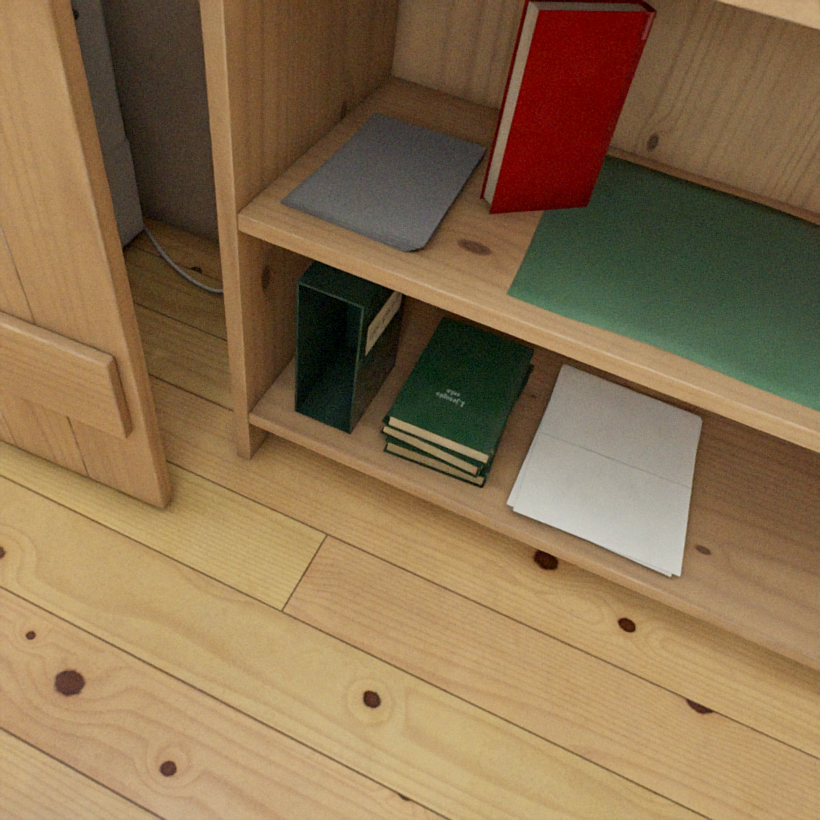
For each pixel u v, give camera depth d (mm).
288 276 868
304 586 873
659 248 744
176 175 1218
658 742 804
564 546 842
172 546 886
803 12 410
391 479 883
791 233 798
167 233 1291
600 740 797
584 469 913
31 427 887
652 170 853
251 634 826
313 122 773
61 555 860
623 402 1002
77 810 690
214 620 831
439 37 877
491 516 856
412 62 912
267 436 1014
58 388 763
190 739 744
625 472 918
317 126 786
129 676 778
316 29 702
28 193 594
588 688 835
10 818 679
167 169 1217
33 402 840
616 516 870
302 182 737
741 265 743
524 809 741
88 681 769
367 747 761
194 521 913
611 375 1047
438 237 708
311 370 918
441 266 677
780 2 412
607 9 630
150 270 1219
